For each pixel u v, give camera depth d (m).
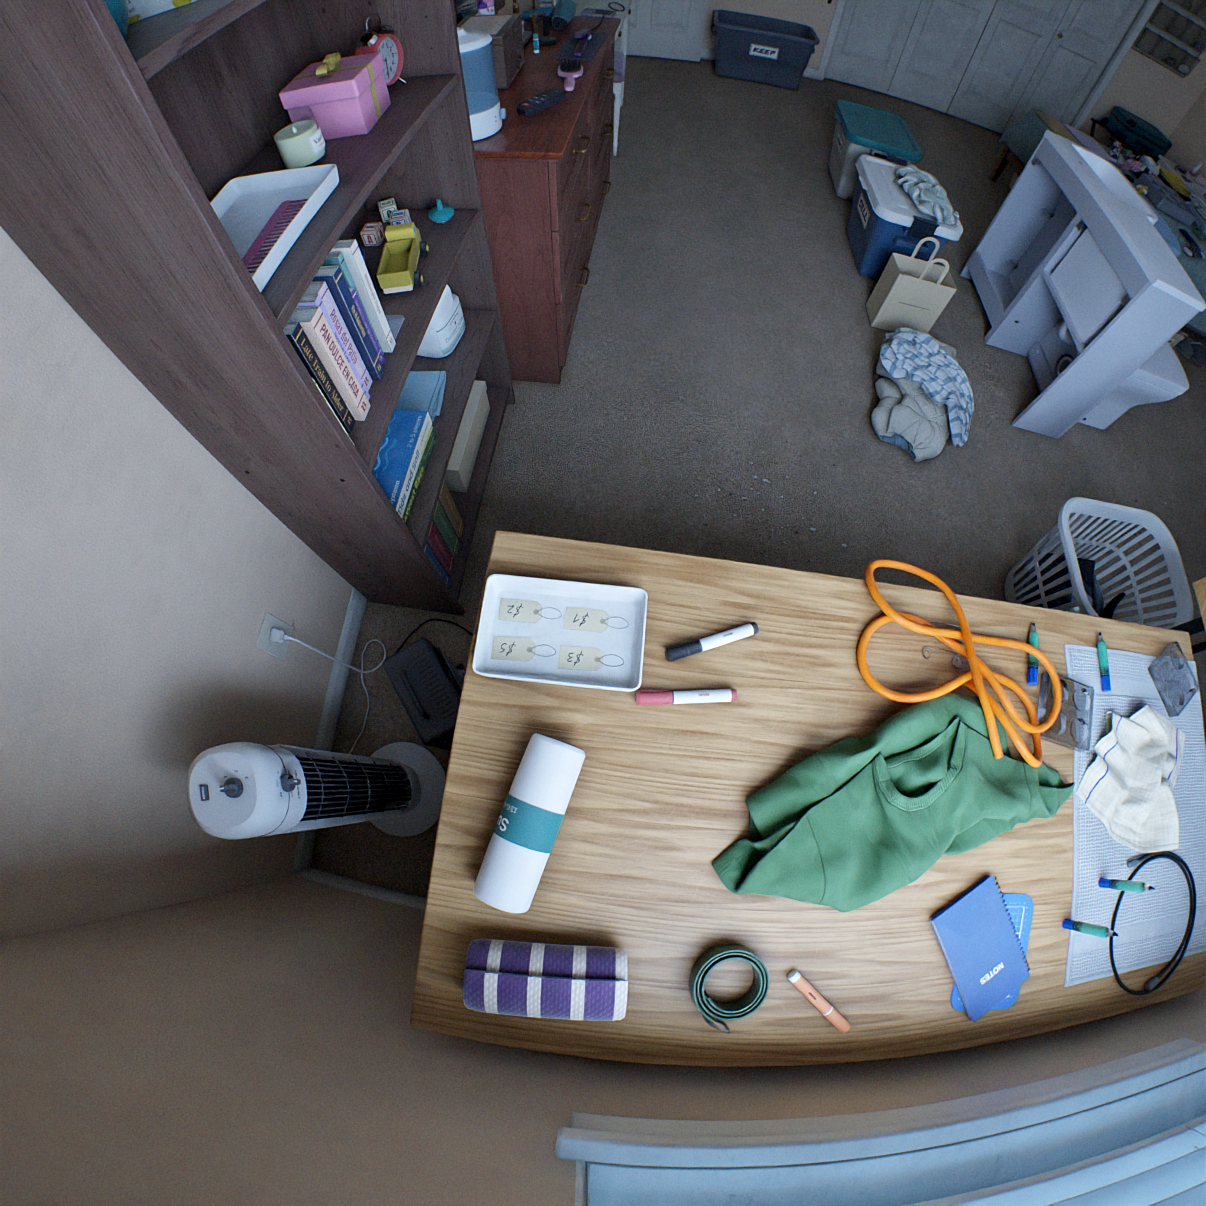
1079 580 1.182
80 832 0.563
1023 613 0.766
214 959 0.616
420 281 0.968
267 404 0.649
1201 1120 0.272
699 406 1.814
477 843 0.647
